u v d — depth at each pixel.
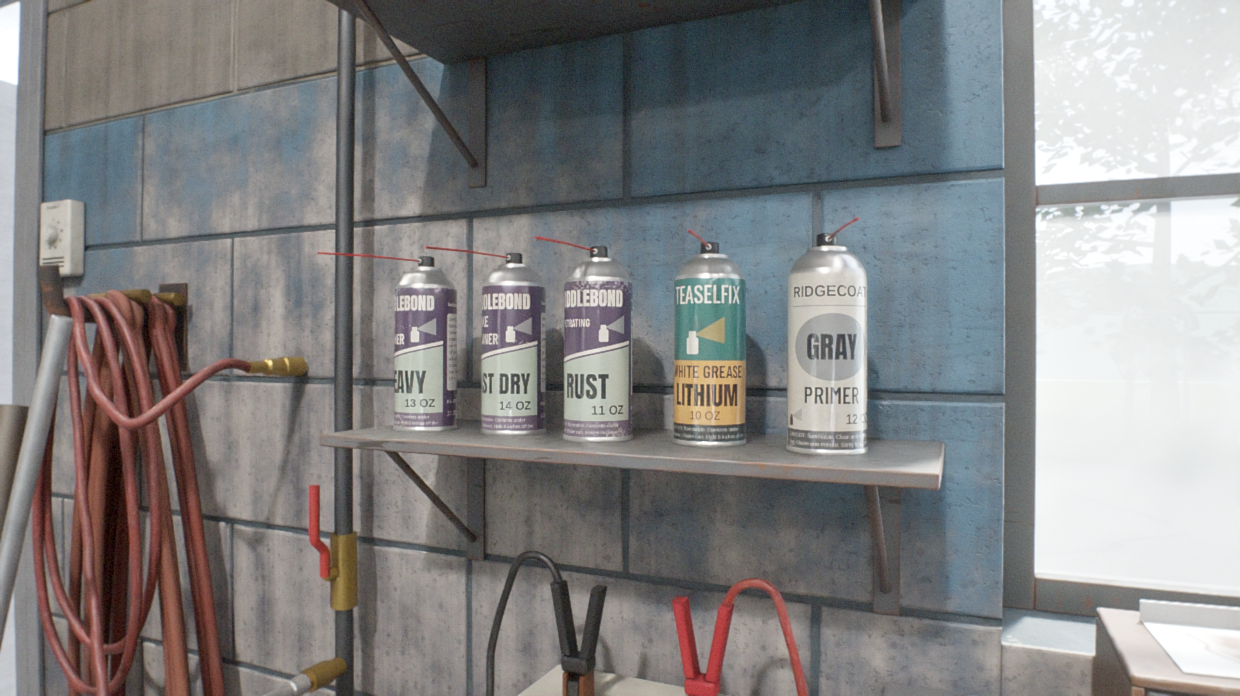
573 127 0.864
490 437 0.732
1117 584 0.742
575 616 0.861
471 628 0.924
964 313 0.700
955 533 0.702
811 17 0.757
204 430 1.109
